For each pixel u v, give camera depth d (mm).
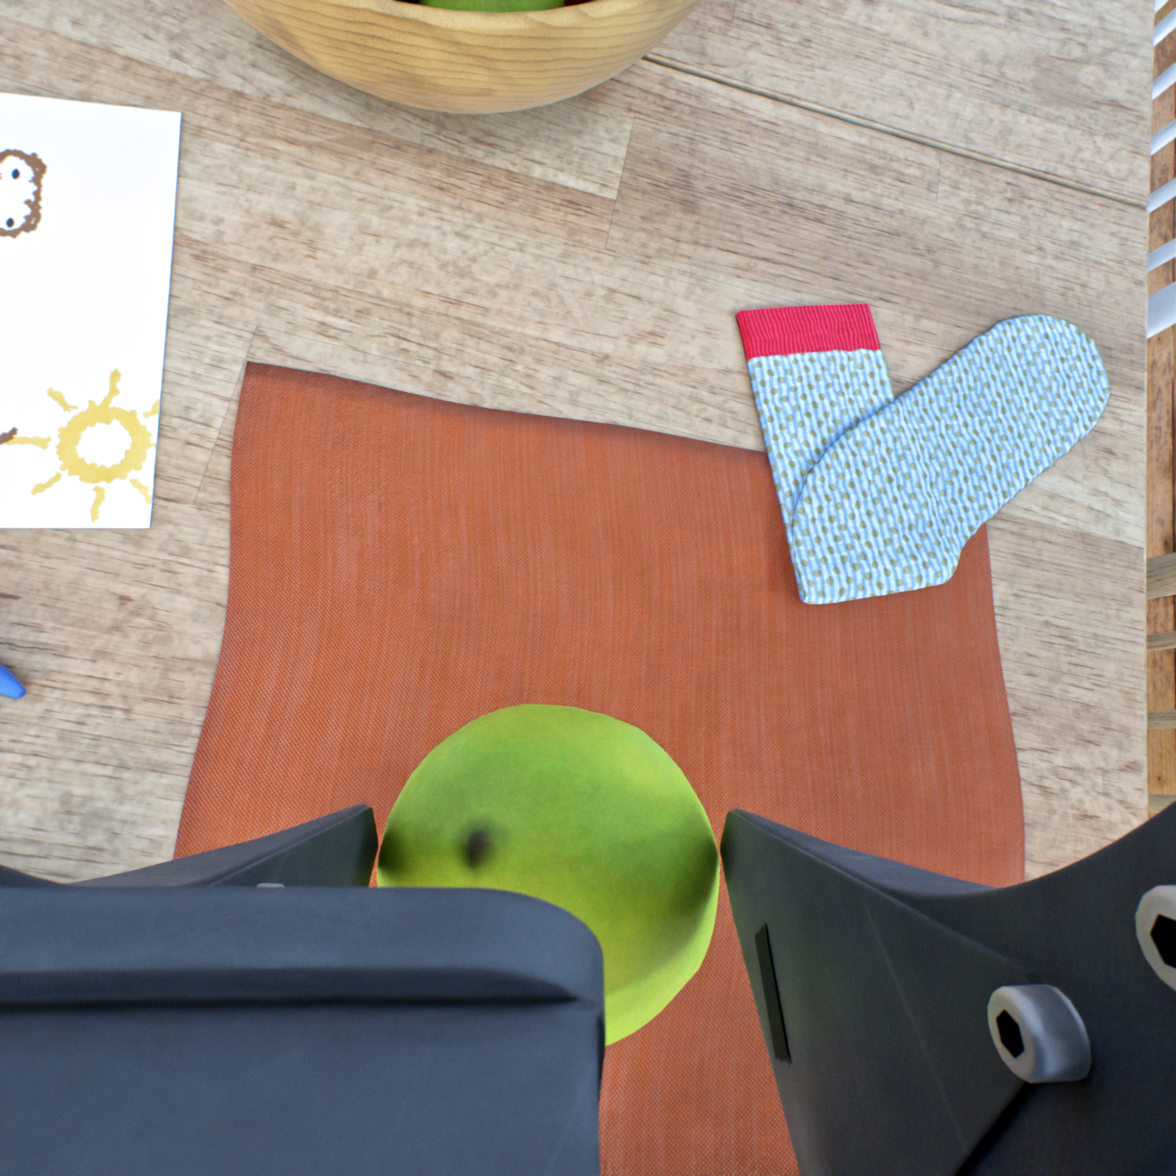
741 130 421
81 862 288
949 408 395
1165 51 1594
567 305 378
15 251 338
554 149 398
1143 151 466
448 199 381
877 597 367
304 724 311
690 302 390
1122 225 450
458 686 325
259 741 307
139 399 331
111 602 311
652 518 357
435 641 328
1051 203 445
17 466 317
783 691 348
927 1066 72
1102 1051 52
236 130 371
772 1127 304
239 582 320
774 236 408
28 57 362
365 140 381
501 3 338
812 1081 101
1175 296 655
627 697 336
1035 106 461
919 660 362
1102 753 368
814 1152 101
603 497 356
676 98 419
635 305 384
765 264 403
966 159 443
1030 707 367
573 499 353
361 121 383
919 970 74
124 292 341
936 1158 71
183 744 303
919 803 346
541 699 330
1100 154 460
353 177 375
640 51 324
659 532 356
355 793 308
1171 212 1494
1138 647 385
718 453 371
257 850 96
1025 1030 54
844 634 360
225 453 333
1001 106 457
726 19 438
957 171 439
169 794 298
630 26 298
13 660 300
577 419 364
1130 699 377
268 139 372
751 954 127
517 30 277
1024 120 457
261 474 333
